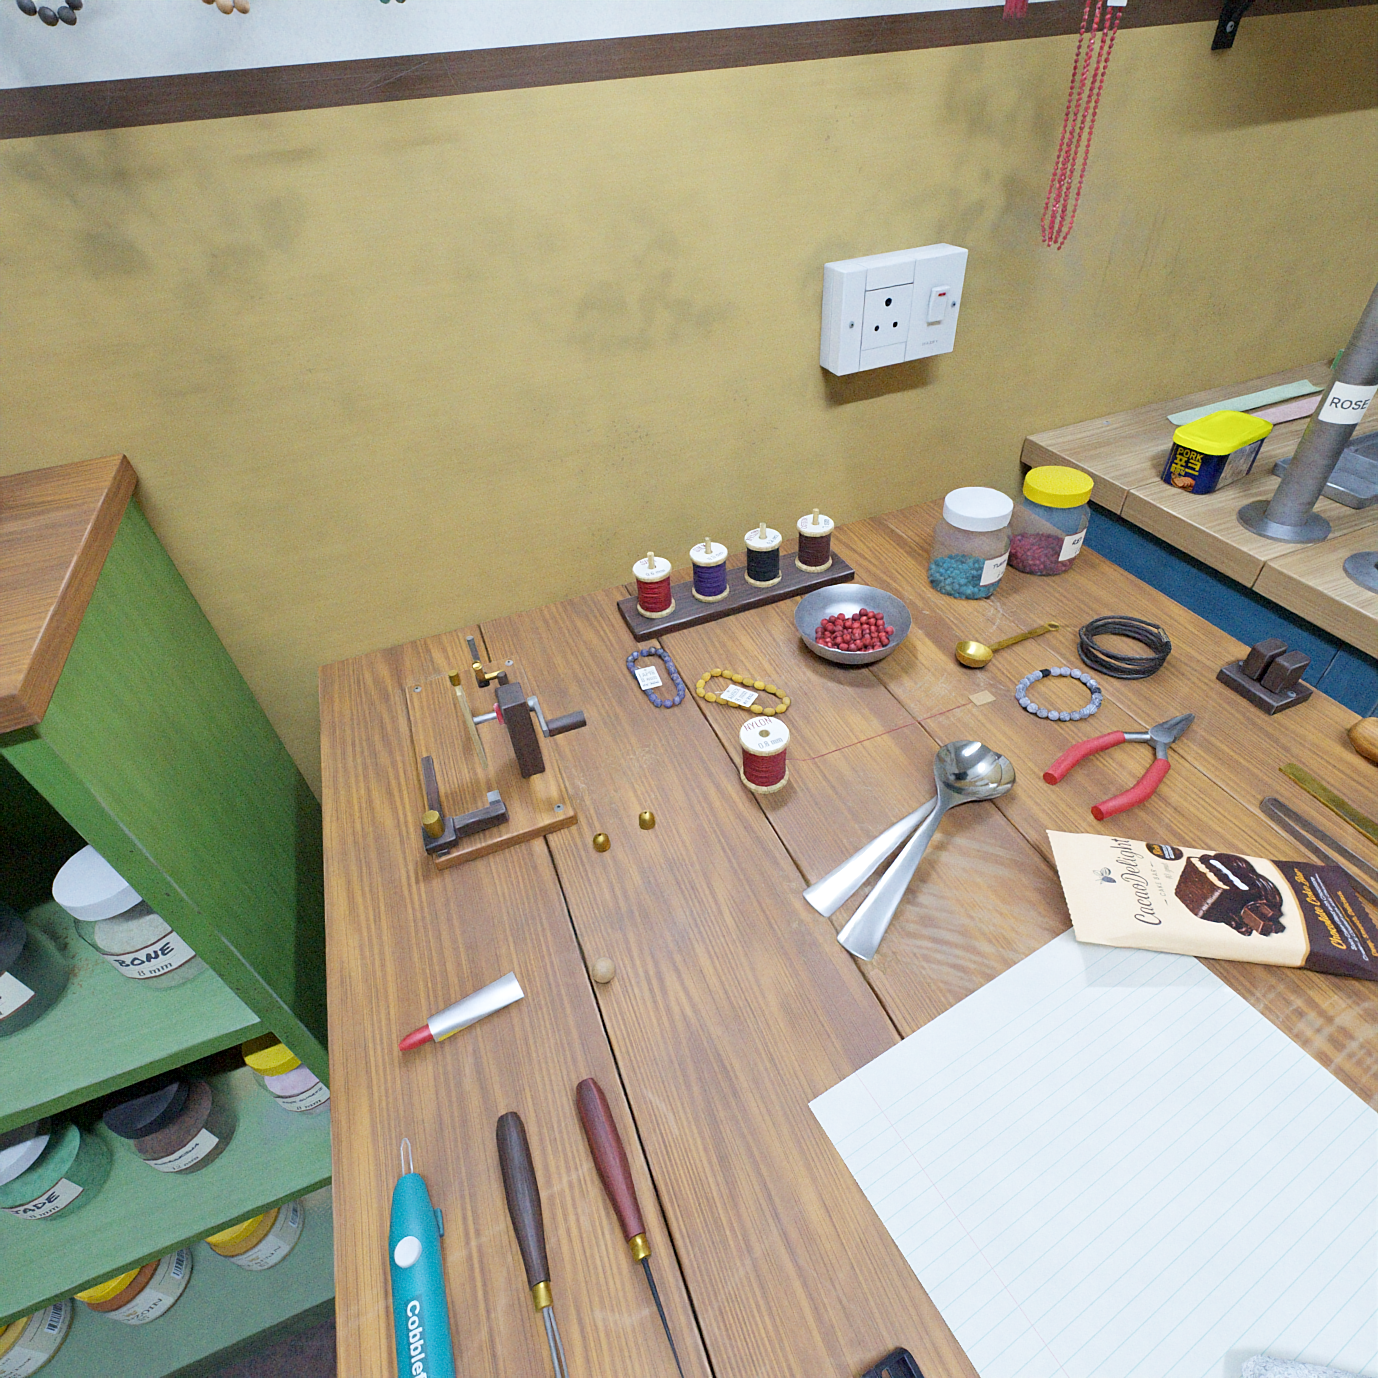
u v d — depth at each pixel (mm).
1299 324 918
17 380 495
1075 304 776
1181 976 426
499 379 608
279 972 551
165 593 560
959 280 670
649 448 693
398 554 664
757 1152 374
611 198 561
